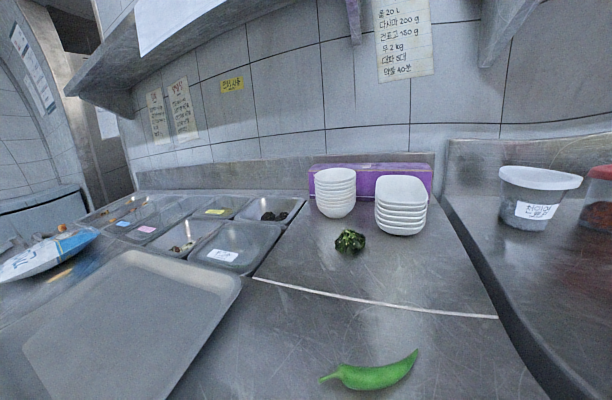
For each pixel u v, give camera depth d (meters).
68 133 1.466
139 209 0.747
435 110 0.468
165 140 0.906
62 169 1.836
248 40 0.607
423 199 0.342
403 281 0.271
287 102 0.623
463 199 0.450
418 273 0.278
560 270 0.217
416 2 0.407
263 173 0.713
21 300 0.323
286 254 0.372
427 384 0.157
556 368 0.144
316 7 0.503
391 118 0.520
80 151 1.499
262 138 0.698
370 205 0.499
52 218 1.391
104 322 0.260
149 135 0.949
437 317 0.212
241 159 0.761
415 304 0.235
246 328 0.245
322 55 0.539
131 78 0.774
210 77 0.704
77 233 0.475
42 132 1.820
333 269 0.318
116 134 1.988
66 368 0.196
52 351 0.217
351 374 0.166
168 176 0.942
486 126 0.423
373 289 0.270
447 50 0.413
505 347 0.160
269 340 0.227
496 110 0.402
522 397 0.128
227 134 0.752
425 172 0.437
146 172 1.017
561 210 0.331
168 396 0.177
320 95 0.577
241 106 0.691
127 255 0.404
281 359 0.206
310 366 0.195
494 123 0.413
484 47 0.353
